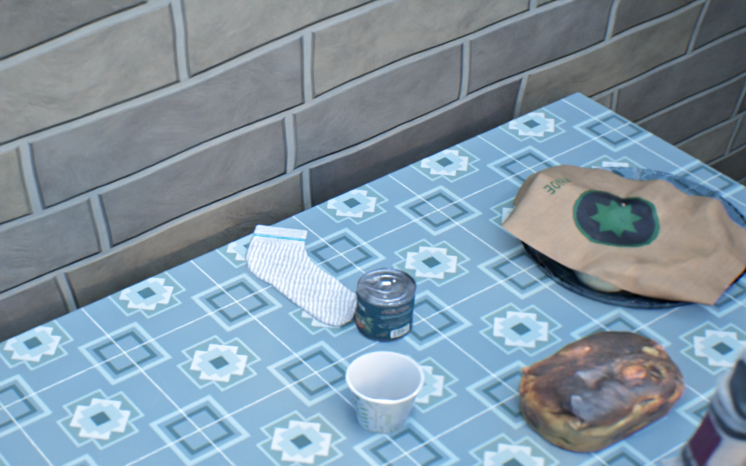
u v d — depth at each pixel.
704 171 1.761
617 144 1.815
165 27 1.416
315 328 1.568
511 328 1.553
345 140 1.770
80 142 1.475
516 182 1.762
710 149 2.481
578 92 1.914
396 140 1.841
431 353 1.528
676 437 1.415
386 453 1.417
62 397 1.503
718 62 2.228
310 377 1.508
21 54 1.328
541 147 1.818
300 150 1.728
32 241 1.556
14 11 1.282
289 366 1.523
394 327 1.515
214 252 1.682
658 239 1.590
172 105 1.517
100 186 1.552
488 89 1.878
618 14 1.927
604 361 1.395
